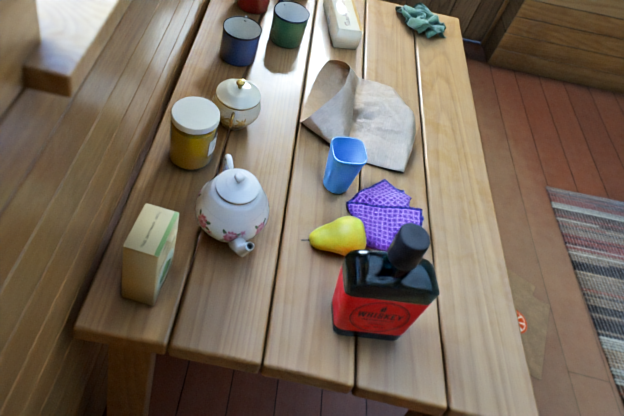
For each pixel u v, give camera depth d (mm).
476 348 913
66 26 517
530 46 2750
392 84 1357
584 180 2367
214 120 992
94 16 535
